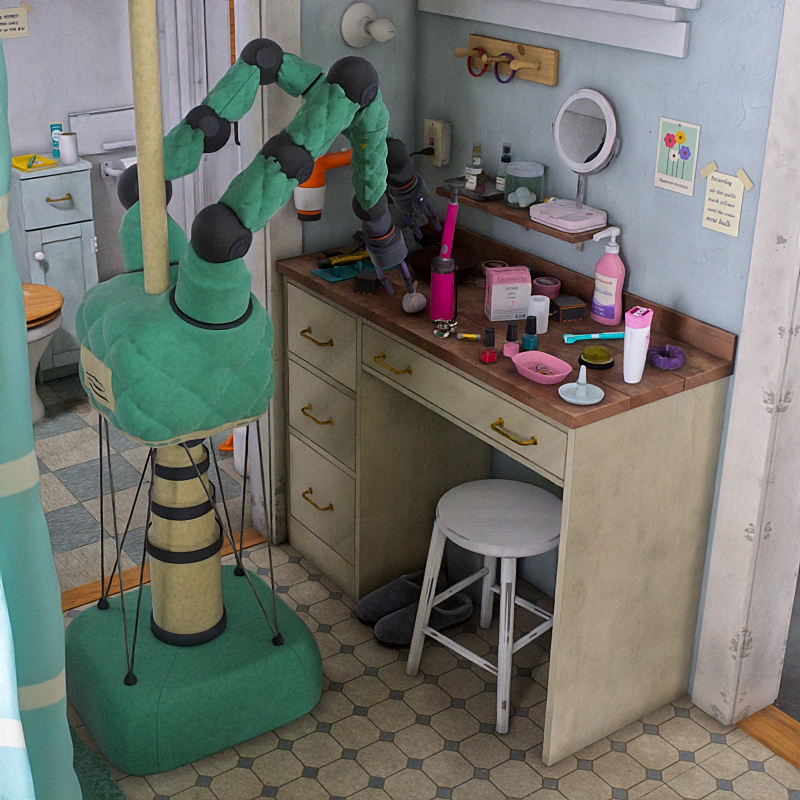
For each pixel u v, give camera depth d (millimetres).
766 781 2572
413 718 2762
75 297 4402
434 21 3113
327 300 2991
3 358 1118
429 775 2595
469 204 2928
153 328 2336
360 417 2973
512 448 2492
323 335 3042
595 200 2761
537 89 2846
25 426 1159
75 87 4387
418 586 3132
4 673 1185
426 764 2626
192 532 2635
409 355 2738
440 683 2875
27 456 1171
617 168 2684
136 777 2596
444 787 2562
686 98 2483
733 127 2400
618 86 2632
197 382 2388
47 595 1230
